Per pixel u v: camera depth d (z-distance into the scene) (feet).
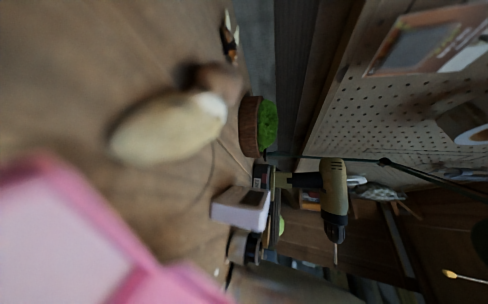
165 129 0.183
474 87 0.637
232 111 0.602
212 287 0.176
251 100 0.706
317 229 4.390
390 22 0.483
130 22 0.193
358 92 0.762
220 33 0.467
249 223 0.381
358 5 0.480
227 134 0.554
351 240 4.048
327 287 0.544
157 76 0.238
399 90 0.711
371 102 0.809
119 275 0.170
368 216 4.266
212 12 0.411
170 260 0.280
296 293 0.523
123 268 0.174
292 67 0.792
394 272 3.508
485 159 1.147
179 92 0.291
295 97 0.994
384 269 3.577
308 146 1.425
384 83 0.690
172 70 0.269
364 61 0.612
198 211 0.372
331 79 0.724
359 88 0.744
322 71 0.787
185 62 0.304
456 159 1.220
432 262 2.991
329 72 0.759
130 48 0.195
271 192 1.010
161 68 0.245
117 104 0.182
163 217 0.260
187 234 0.330
